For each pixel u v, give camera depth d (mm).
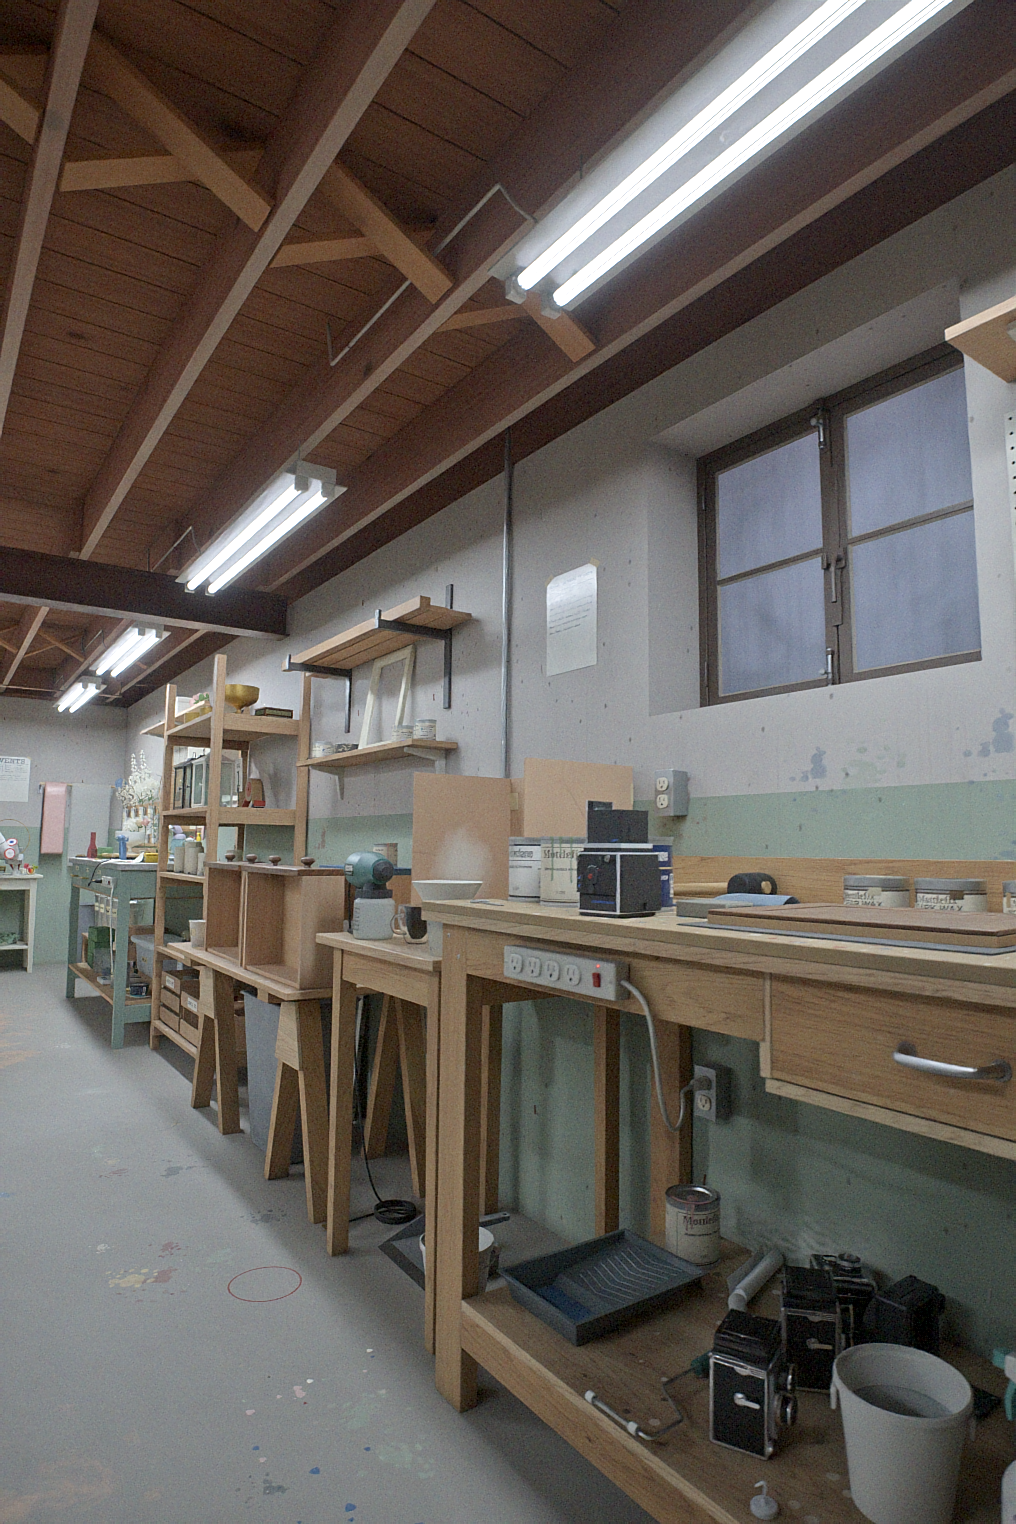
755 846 1776
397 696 3165
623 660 2154
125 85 1502
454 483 3234
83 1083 3513
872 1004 902
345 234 1809
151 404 2509
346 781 3489
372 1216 2301
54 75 1305
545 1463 1356
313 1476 1316
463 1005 1559
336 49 1415
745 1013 1038
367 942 1993
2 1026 4550
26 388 2694
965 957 829
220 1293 1875
